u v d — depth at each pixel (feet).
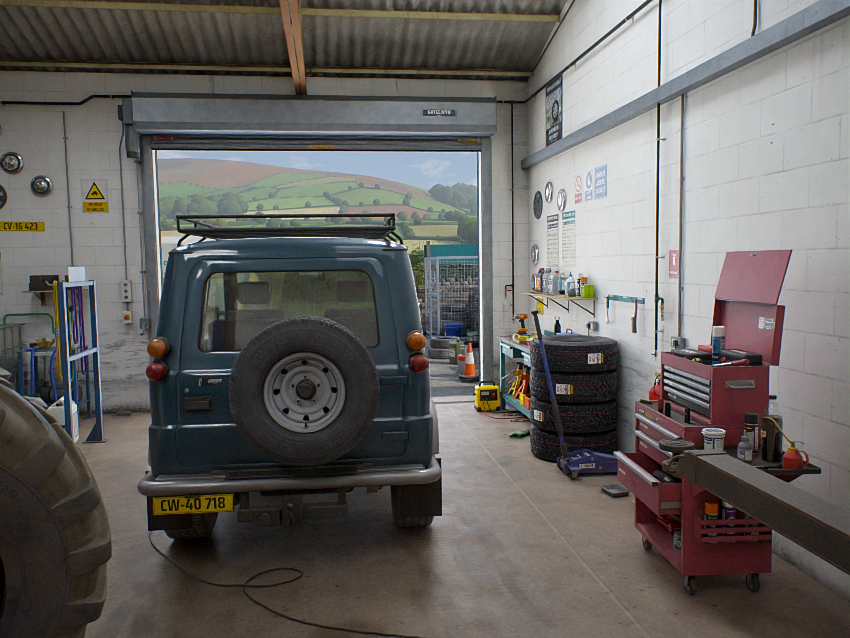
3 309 27.903
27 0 23.365
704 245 16.336
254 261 13.298
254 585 12.934
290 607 12.194
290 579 13.275
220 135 28.286
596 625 11.429
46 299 28.078
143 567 13.935
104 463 21.397
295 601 12.407
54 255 27.992
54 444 7.576
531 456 21.336
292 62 23.917
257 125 27.221
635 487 13.268
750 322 13.034
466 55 27.895
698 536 11.941
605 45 21.691
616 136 21.046
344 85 28.929
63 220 27.937
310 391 12.183
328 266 13.417
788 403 13.520
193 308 13.154
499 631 11.288
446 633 11.253
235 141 28.375
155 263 28.258
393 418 13.440
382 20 25.519
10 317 27.958
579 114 24.012
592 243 23.143
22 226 27.750
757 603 12.089
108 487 19.050
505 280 30.411
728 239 15.364
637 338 19.981
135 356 28.677
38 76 27.430
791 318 13.364
